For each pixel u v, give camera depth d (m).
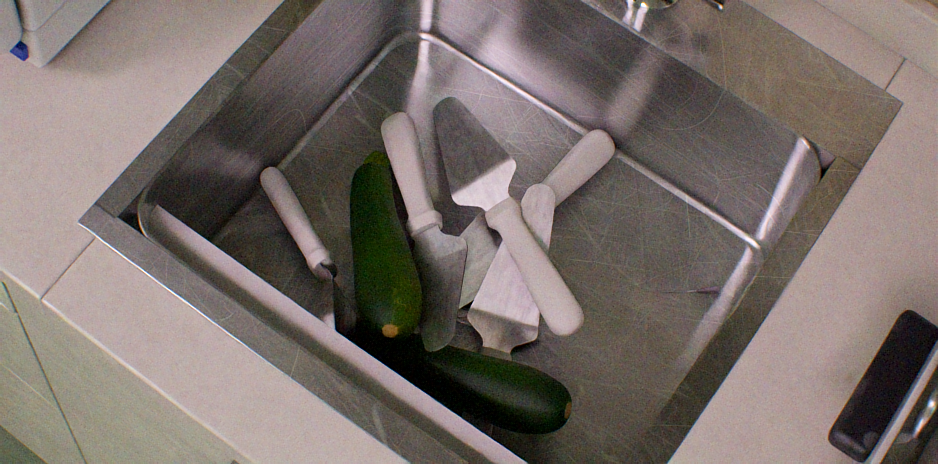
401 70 1.383
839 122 1.188
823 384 1.088
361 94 1.369
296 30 1.200
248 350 1.074
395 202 1.322
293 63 1.233
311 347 1.110
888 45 1.224
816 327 1.108
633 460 1.052
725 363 1.089
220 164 1.220
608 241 1.317
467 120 1.332
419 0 1.358
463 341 1.267
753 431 1.068
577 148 1.327
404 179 1.302
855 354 1.100
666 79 1.235
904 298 1.123
